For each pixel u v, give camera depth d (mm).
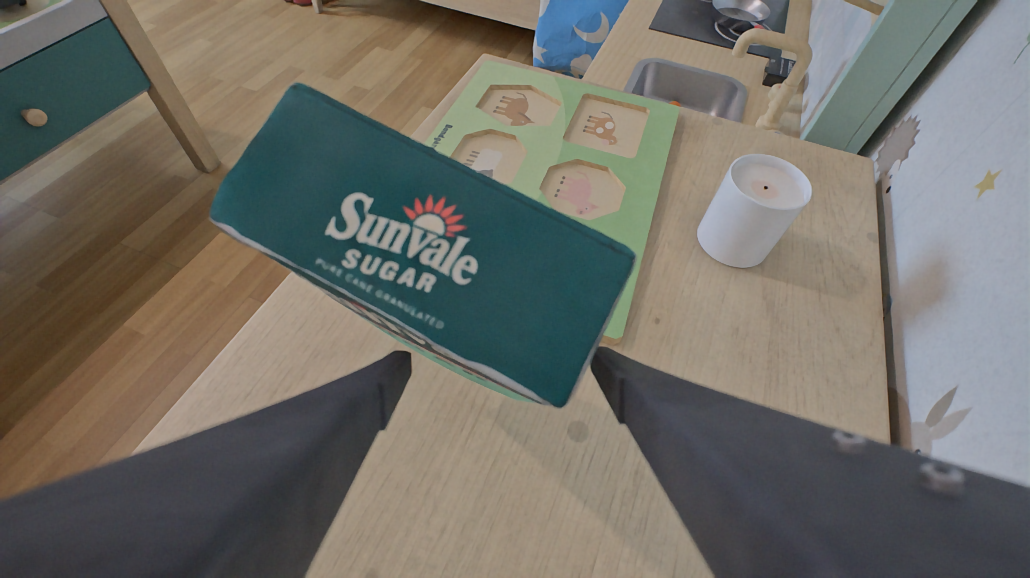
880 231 453
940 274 348
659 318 358
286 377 315
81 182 1301
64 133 993
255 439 64
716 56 855
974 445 269
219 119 1486
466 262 101
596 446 300
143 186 1305
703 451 61
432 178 105
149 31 1756
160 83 1135
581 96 503
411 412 306
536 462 292
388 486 280
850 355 348
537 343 98
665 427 73
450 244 102
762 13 929
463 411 308
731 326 357
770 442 61
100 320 1063
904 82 464
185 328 1062
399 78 1666
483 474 286
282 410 76
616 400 99
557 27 1502
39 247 1169
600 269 103
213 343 1045
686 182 447
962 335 307
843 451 58
